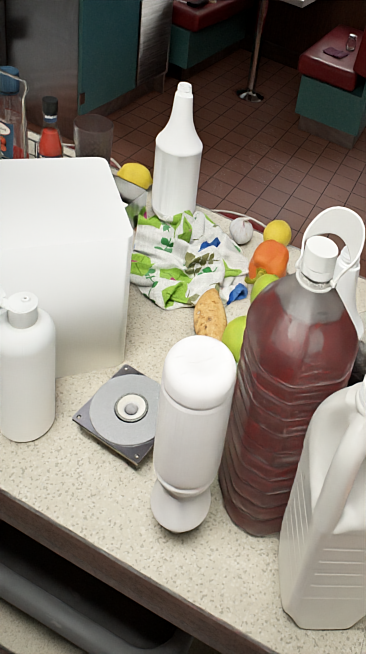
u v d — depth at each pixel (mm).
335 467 524
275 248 1049
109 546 653
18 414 701
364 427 523
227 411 585
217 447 599
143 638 962
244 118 4023
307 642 621
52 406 739
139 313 951
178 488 608
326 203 3340
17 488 680
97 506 686
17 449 718
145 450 725
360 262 2938
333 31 4508
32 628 942
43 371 691
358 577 590
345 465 518
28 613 866
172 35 4140
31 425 716
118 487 710
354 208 3369
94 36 3066
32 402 700
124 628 967
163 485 613
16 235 711
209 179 3251
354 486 557
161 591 631
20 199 770
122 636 957
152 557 654
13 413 700
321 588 592
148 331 924
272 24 5042
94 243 738
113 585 662
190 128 1111
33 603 853
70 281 749
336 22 4845
